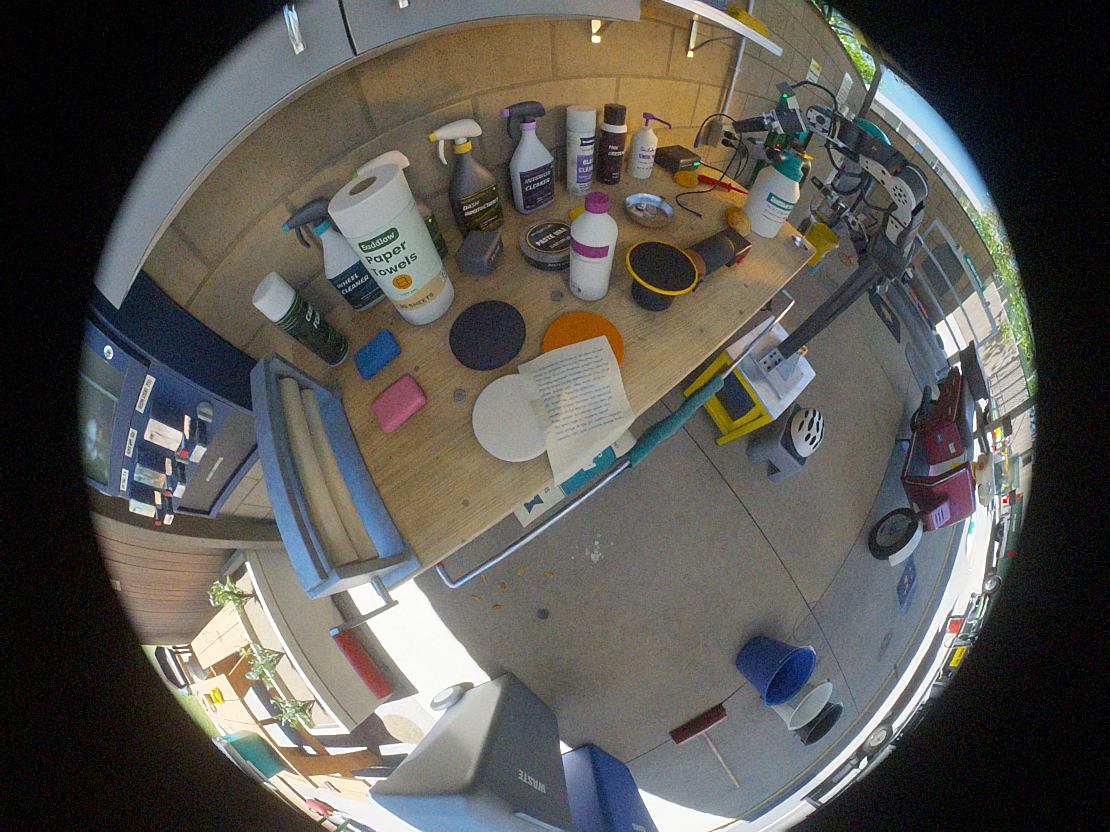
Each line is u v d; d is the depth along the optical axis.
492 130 0.444
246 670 0.438
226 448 0.372
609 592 1.127
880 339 1.551
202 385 0.252
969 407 0.523
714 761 0.649
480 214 0.526
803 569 1.077
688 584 1.118
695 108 0.597
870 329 1.580
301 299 0.355
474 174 0.440
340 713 0.502
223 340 0.342
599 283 0.470
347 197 0.261
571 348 0.459
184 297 0.204
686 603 1.088
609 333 0.469
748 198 0.561
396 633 1.040
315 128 0.218
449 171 0.479
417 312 0.476
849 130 0.150
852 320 1.599
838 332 1.552
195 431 0.266
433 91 0.296
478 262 0.510
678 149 0.660
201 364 0.258
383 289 0.416
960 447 0.572
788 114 0.234
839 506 1.167
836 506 1.169
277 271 0.373
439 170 0.463
